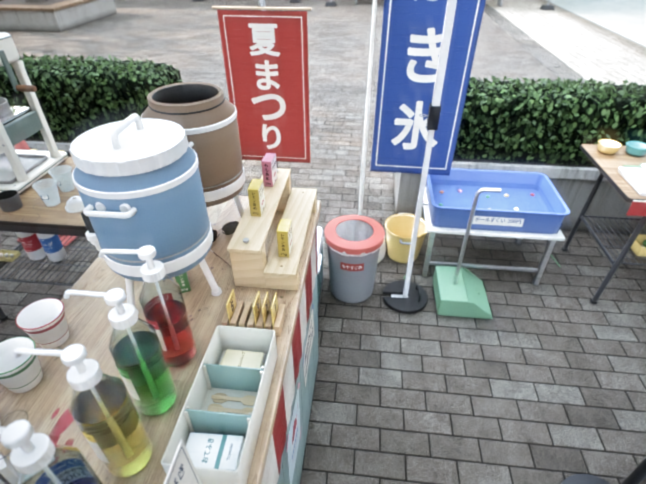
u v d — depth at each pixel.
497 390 1.913
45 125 2.032
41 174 2.020
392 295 2.395
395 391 1.909
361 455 1.680
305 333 1.396
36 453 0.526
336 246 2.106
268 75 2.100
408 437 1.738
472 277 2.417
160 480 0.746
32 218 1.768
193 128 1.065
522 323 2.233
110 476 0.752
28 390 0.890
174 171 0.859
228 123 1.123
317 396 1.889
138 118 0.894
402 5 1.885
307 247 1.282
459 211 2.223
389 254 2.664
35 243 2.159
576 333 2.179
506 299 2.378
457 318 2.262
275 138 2.298
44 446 0.534
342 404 1.858
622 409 1.842
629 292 2.421
